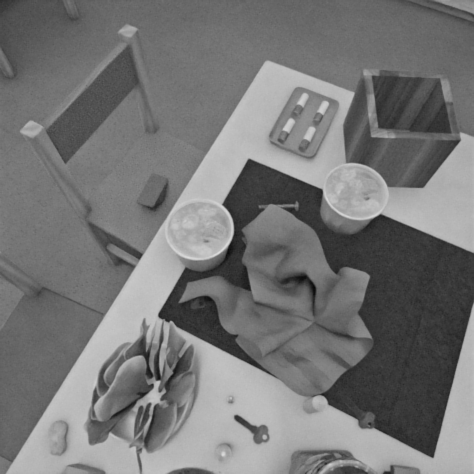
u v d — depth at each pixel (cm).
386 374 61.0
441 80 67.5
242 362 61.7
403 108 74.1
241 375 61.0
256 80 84.5
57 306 86.9
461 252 69.3
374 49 160.9
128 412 54.4
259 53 158.9
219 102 148.7
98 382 49.7
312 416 58.9
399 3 171.9
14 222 127.7
